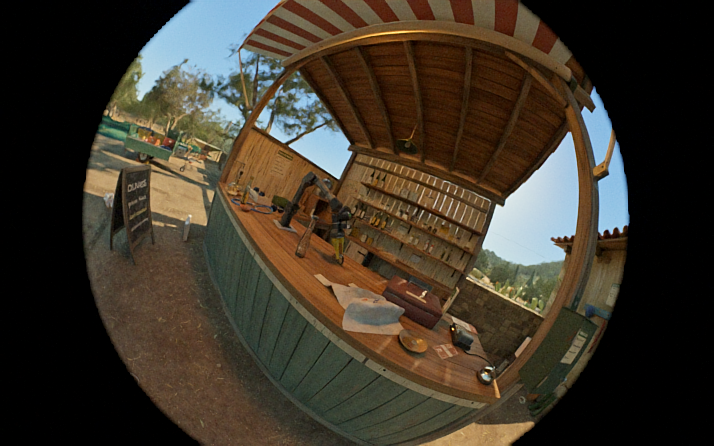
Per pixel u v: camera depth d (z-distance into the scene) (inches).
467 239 79.21
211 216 48.25
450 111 48.89
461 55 22.25
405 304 23.55
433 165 95.88
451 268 81.03
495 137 43.78
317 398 15.97
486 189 74.14
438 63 30.51
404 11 11.45
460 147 65.09
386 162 110.07
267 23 14.53
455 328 20.70
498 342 53.37
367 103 71.36
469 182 79.81
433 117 58.18
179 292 24.93
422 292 28.62
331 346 16.81
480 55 17.76
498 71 18.41
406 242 94.22
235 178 56.78
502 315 58.96
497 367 37.93
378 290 30.14
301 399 17.35
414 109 60.01
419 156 95.86
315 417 14.48
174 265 30.84
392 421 9.72
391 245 100.10
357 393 13.67
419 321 22.04
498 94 26.17
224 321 30.49
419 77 41.08
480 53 17.07
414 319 22.45
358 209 114.41
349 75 55.00
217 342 22.29
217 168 274.59
